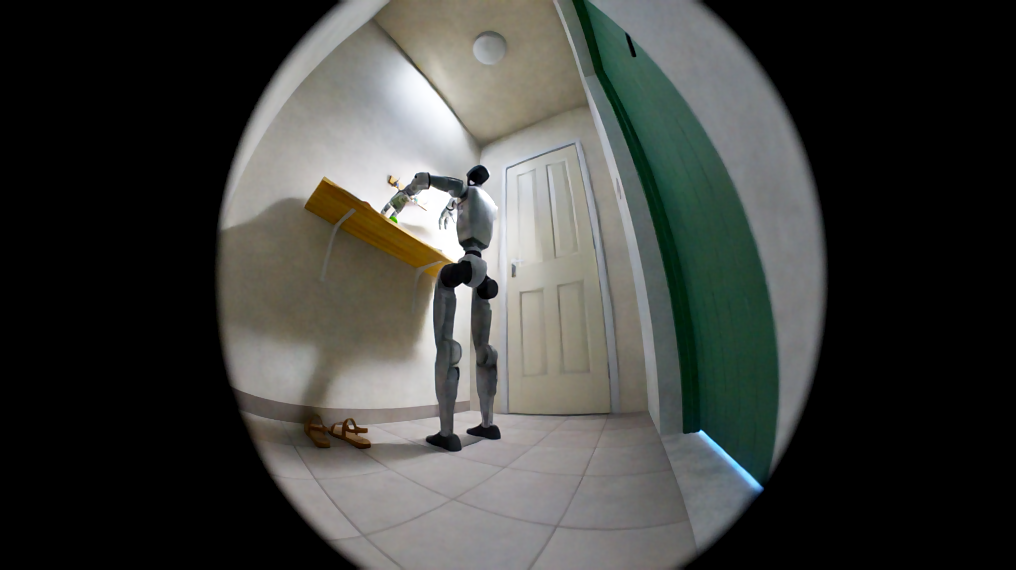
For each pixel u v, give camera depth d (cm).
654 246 91.4
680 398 70.7
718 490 24.2
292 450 34.9
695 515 20.9
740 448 28.8
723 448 38.1
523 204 201.1
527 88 190.6
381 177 123.9
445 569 17.6
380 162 123.4
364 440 63.1
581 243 166.8
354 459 48.8
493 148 243.4
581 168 183.8
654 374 84.5
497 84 185.5
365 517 24.6
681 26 10.2
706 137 36.2
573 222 175.6
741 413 32.0
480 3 113.7
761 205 10.0
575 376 142.4
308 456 37.4
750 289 30.9
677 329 76.2
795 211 6.3
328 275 88.2
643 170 99.4
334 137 91.5
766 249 10.3
